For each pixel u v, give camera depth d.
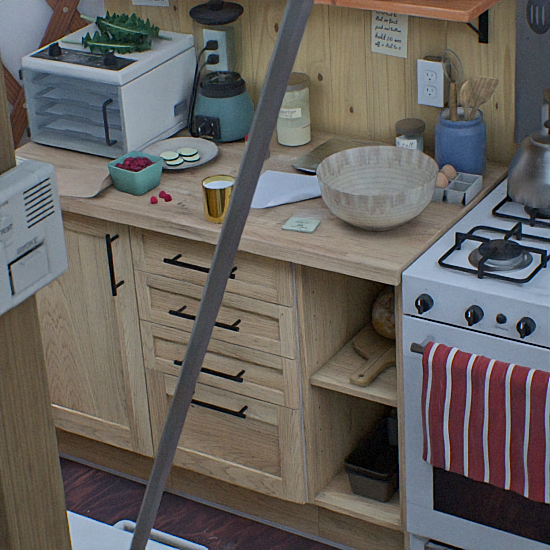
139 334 3.916
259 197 3.717
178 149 4.000
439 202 3.631
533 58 3.642
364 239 3.481
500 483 3.348
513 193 3.531
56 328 4.089
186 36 4.062
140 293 3.851
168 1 4.159
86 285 3.957
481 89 3.602
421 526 3.626
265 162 3.906
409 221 3.549
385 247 3.439
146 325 3.888
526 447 3.268
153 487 1.378
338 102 3.999
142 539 1.446
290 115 3.938
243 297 3.669
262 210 3.652
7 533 1.630
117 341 3.983
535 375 3.189
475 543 3.557
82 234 3.886
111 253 3.791
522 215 3.568
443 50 3.766
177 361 3.823
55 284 4.019
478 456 3.346
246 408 3.810
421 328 3.378
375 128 3.971
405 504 3.668
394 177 3.628
